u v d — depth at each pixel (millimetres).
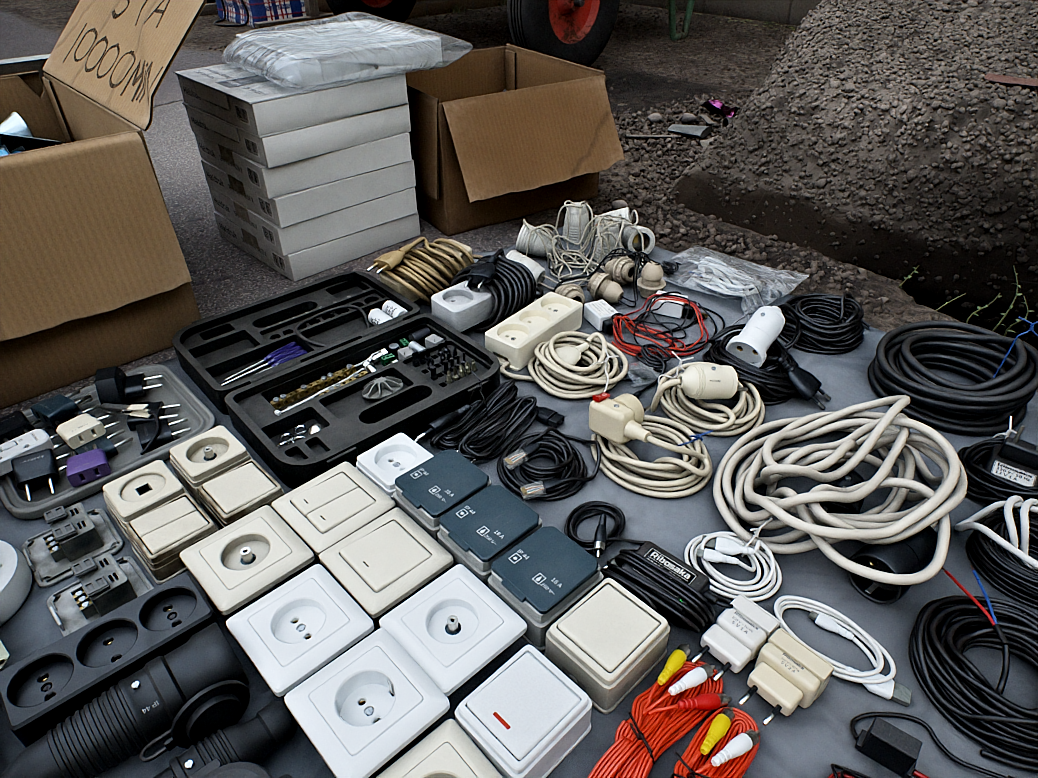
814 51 1199
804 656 497
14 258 708
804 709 495
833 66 1134
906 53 1132
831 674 495
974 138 911
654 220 1211
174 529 594
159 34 782
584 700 462
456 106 1044
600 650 488
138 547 589
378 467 652
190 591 542
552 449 702
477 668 492
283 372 776
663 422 731
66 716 475
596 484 679
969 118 916
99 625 516
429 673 486
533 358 840
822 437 735
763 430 726
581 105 1150
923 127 954
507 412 772
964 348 804
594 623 507
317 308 911
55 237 725
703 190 1211
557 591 522
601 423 689
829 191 1061
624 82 2017
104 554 577
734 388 733
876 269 1049
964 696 486
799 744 475
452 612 535
